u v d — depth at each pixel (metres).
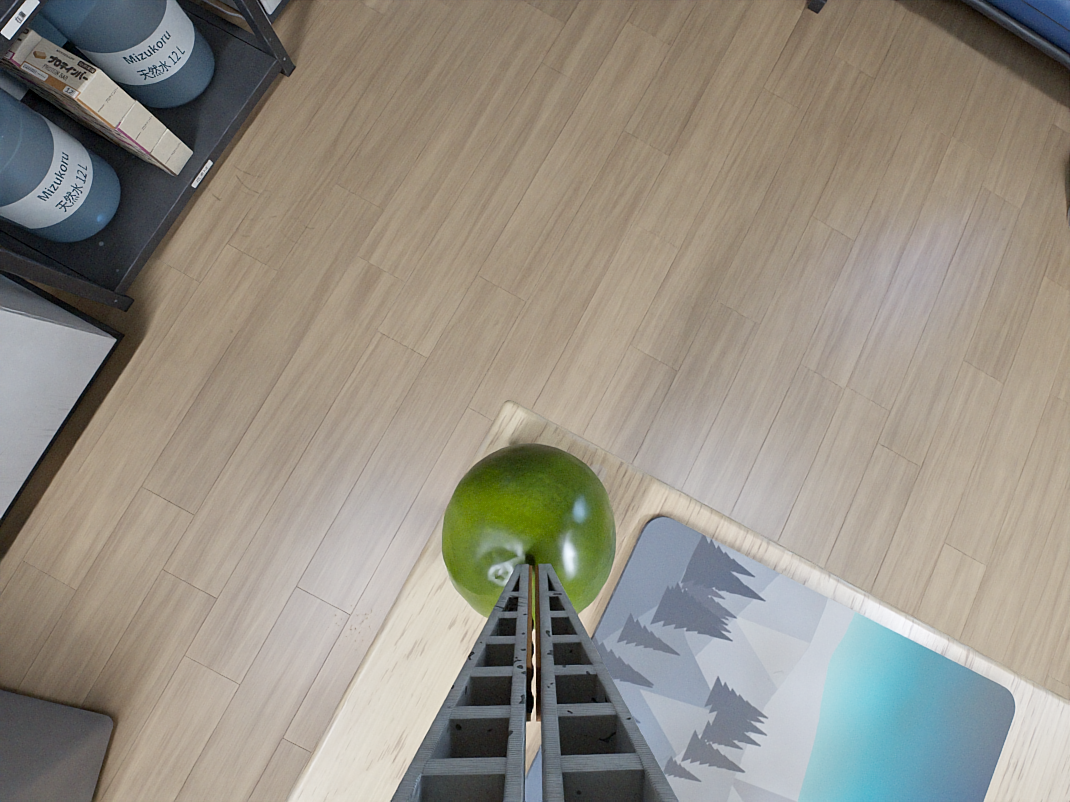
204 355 1.118
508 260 1.210
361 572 1.102
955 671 0.227
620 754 0.066
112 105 0.894
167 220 1.093
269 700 1.055
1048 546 1.269
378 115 1.217
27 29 0.837
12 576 1.031
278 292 1.149
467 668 0.087
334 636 1.082
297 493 1.106
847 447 1.243
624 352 1.213
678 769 0.211
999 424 1.292
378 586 1.102
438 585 0.213
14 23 0.677
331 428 1.128
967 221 1.349
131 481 1.075
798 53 1.352
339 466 1.121
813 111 1.337
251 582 1.077
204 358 1.117
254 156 1.177
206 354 1.119
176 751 1.027
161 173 1.092
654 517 0.225
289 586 1.084
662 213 1.262
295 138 1.191
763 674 0.219
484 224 1.213
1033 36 1.238
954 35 1.412
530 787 0.204
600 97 1.280
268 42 1.097
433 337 1.172
